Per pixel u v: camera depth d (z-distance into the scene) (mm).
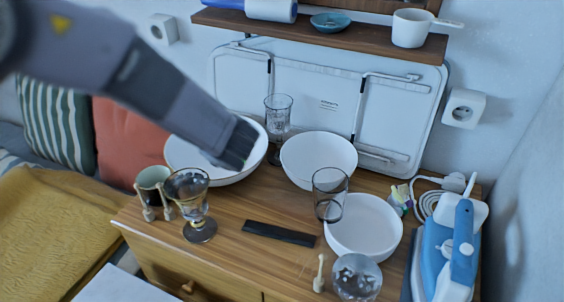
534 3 573
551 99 609
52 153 1399
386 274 644
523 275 519
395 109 750
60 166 1436
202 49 940
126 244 1023
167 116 285
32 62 189
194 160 856
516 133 721
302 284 630
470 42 650
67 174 1199
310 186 724
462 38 652
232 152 386
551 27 583
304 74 802
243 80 880
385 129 781
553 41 594
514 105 687
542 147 587
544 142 585
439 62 586
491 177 810
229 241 703
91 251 951
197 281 769
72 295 885
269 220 742
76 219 1031
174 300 717
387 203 702
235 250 686
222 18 731
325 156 853
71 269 911
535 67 630
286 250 685
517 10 588
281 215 753
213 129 340
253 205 775
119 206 1065
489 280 653
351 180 832
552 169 525
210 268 674
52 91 1276
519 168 668
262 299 679
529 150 643
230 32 867
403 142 778
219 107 338
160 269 826
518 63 638
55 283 880
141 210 767
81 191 1114
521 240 562
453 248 526
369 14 696
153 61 254
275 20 700
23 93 1334
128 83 240
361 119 794
